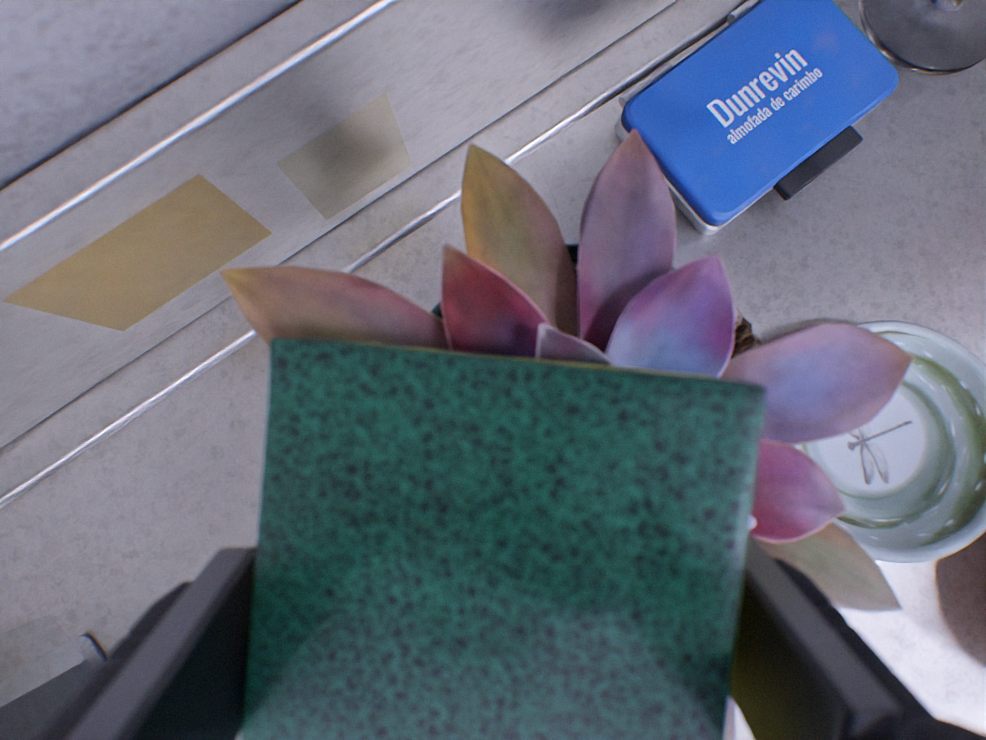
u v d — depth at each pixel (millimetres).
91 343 195
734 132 220
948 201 235
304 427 74
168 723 60
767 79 223
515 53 200
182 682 62
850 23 225
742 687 77
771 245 233
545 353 106
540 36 200
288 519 74
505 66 203
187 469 223
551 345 106
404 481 71
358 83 164
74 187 139
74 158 140
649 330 115
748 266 232
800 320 229
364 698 73
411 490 71
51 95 147
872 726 56
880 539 202
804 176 219
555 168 237
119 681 60
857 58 223
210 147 150
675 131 220
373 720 73
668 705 66
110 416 222
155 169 145
